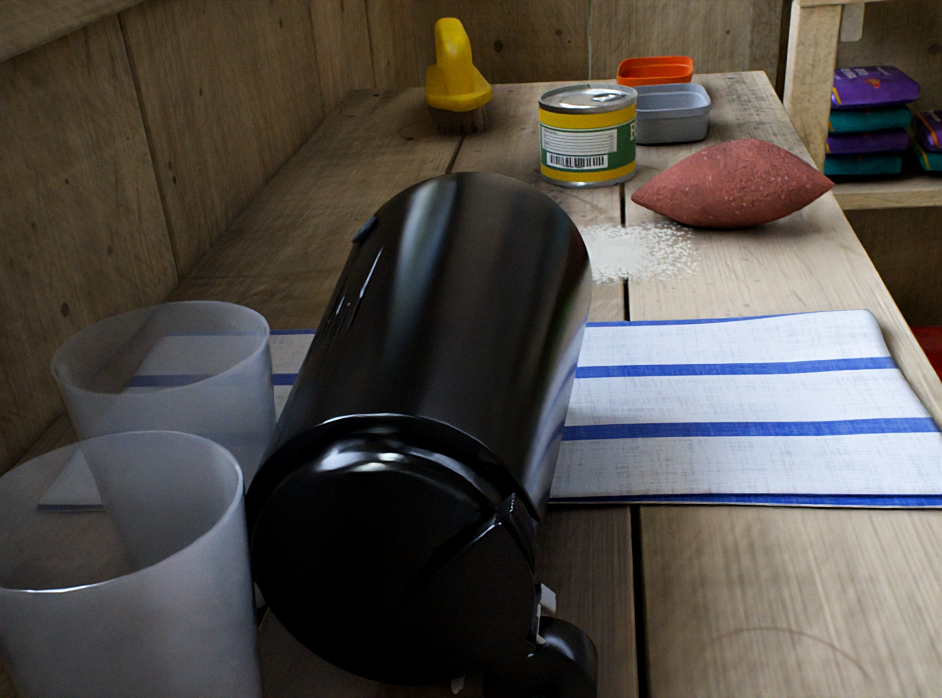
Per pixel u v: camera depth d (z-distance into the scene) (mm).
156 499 490
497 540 309
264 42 955
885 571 420
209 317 680
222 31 853
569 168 857
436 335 362
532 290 413
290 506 327
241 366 608
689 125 940
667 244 741
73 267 609
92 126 634
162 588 439
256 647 406
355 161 971
